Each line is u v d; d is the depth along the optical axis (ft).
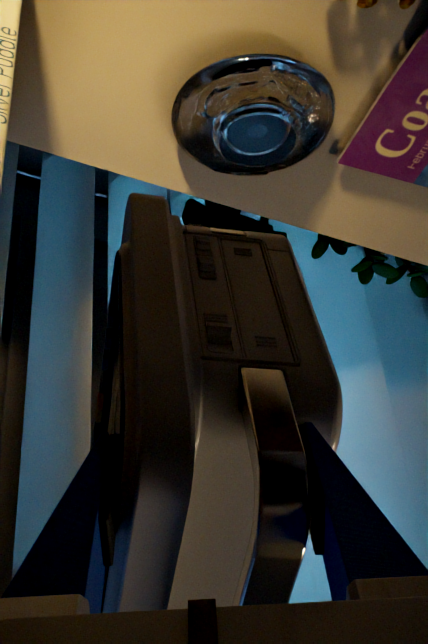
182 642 0.395
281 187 2.007
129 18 1.634
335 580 0.545
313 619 0.404
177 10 1.627
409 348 3.158
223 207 2.665
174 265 0.768
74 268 2.665
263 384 0.666
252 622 0.404
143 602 0.648
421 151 1.915
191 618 0.402
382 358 3.225
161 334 0.673
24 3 1.595
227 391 0.664
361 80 1.782
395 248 2.203
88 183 2.838
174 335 0.674
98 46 1.678
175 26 1.654
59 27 1.639
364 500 0.568
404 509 2.612
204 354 0.686
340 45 1.712
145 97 1.781
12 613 0.468
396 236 2.167
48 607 0.471
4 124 1.235
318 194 2.033
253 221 2.651
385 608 0.409
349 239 2.164
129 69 1.724
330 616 0.406
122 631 0.402
